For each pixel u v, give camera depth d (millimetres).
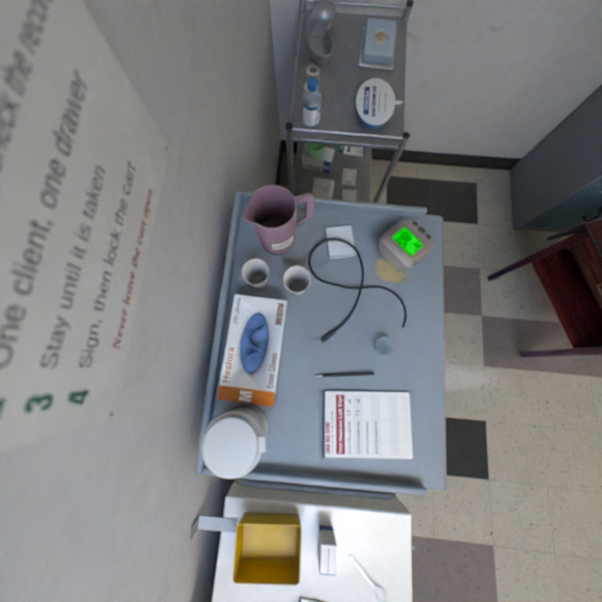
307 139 1071
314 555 822
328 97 1109
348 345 749
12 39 235
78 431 344
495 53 1358
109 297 366
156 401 528
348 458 694
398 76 1130
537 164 1795
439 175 2029
